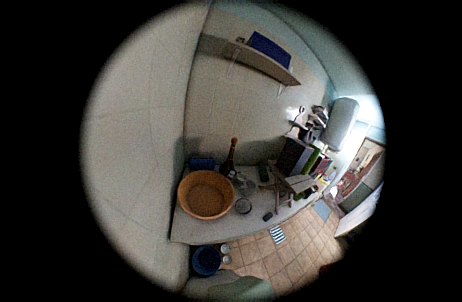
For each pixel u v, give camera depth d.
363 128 0.658
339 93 0.637
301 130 0.856
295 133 0.836
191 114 0.533
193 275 0.282
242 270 0.429
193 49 0.277
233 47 0.271
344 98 0.501
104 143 0.052
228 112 0.591
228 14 0.189
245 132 0.704
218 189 0.553
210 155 0.734
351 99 0.422
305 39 0.286
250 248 0.675
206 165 0.629
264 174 0.704
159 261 0.103
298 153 0.341
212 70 0.414
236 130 0.677
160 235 0.170
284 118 0.719
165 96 0.225
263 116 0.665
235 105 0.576
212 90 0.487
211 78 0.442
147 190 0.169
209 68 0.403
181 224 0.286
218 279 0.232
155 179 0.223
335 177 1.281
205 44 0.302
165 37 0.087
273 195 0.588
